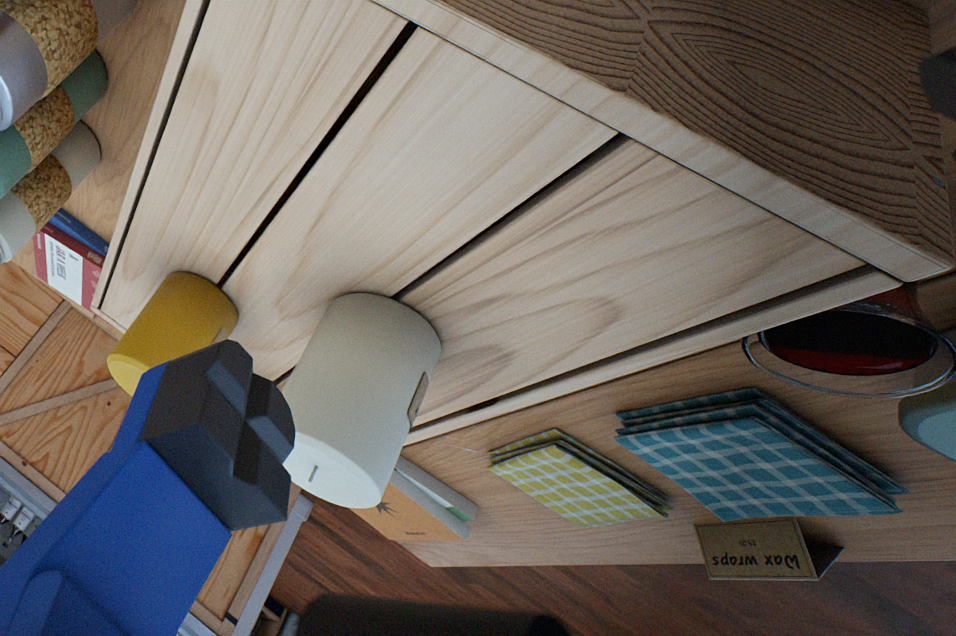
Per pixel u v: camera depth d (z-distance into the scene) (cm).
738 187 19.5
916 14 24.0
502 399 33.2
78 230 79.2
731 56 21.3
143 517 7.1
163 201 39.5
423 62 22.9
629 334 25.6
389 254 30.7
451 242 27.9
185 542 7.3
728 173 19.4
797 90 20.8
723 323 22.9
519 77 21.2
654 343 25.5
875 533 41.5
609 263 24.0
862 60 22.1
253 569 229.1
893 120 20.6
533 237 25.2
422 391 31.0
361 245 31.5
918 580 128.5
